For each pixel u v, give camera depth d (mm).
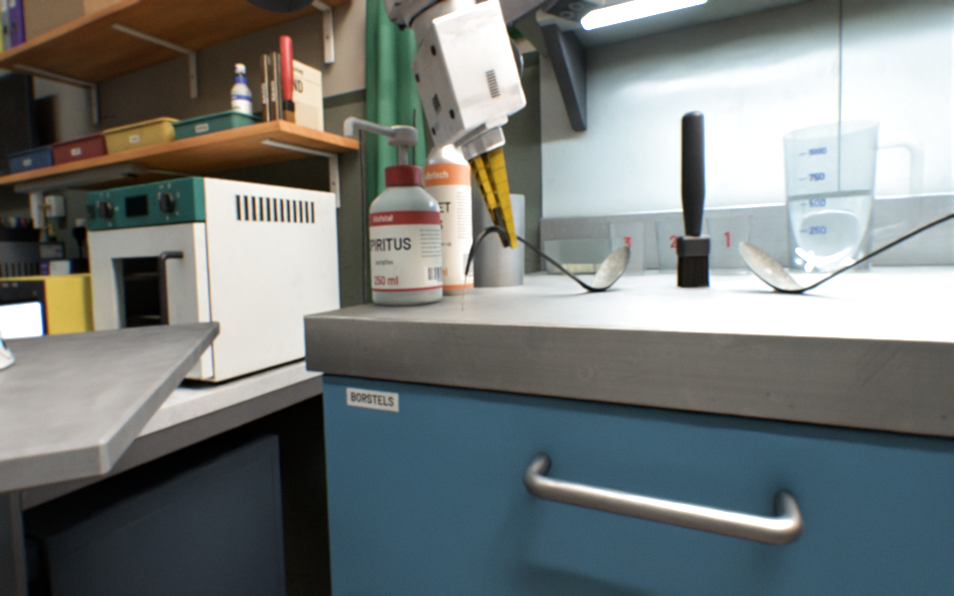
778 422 267
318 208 1071
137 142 1191
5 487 162
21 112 1693
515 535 340
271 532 1021
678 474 291
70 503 774
